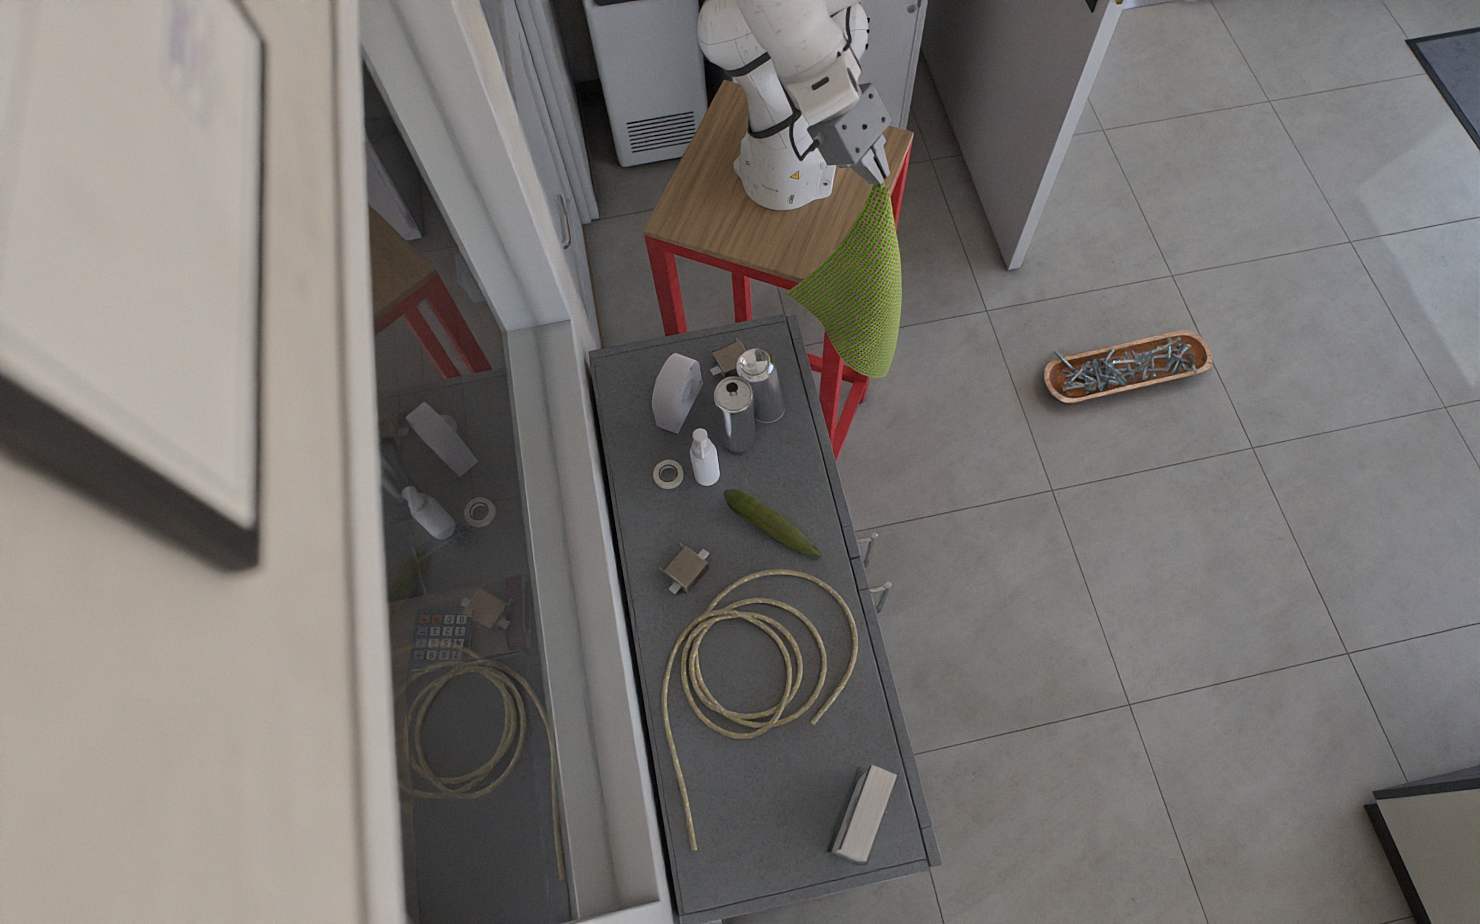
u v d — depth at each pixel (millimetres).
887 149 1729
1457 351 2750
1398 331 2781
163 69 288
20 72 219
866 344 1446
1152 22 3310
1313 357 2749
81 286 226
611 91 2751
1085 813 2250
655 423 1525
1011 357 2764
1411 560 2493
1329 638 2412
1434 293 2833
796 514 1457
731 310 2844
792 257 1634
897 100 2803
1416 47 3239
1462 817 1904
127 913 216
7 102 212
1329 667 2382
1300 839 2218
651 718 1335
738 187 1699
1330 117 3121
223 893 254
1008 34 2516
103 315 232
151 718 239
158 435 246
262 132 358
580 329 1621
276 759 298
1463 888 1942
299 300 393
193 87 306
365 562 396
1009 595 2473
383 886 346
